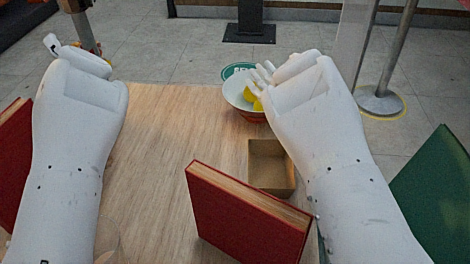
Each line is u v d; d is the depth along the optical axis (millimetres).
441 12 2820
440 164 712
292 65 405
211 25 2993
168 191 662
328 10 2945
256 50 2601
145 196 653
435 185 719
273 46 2649
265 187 662
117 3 3516
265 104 364
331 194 282
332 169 292
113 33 2917
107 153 366
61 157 317
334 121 312
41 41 2842
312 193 303
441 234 662
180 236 583
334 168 291
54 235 280
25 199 297
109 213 622
